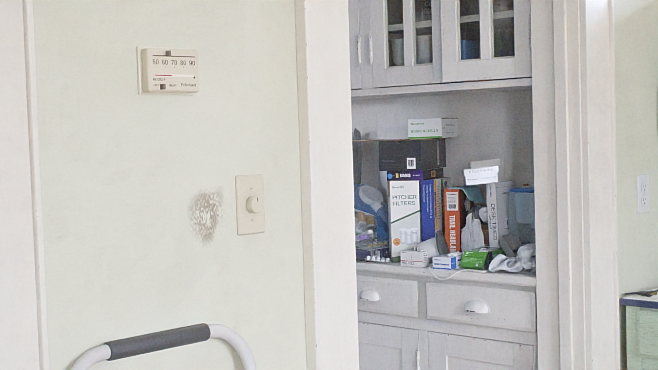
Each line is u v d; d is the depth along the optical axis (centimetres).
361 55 348.3
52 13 171.8
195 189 193.6
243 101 201.7
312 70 212.1
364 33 346.8
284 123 209.5
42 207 171.0
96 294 178.6
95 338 178.6
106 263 180.0
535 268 309.3
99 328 179.2
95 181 178.2
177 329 188.4
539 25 297.0
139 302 185.0
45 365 168.4
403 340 343.4
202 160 194.7
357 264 351.2
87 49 176.6
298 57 211.1
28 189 166.9
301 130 211.7
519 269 313.3
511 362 314.8
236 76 200.3
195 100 193.3
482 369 323.2
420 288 337.1
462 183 362.9
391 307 343.1
